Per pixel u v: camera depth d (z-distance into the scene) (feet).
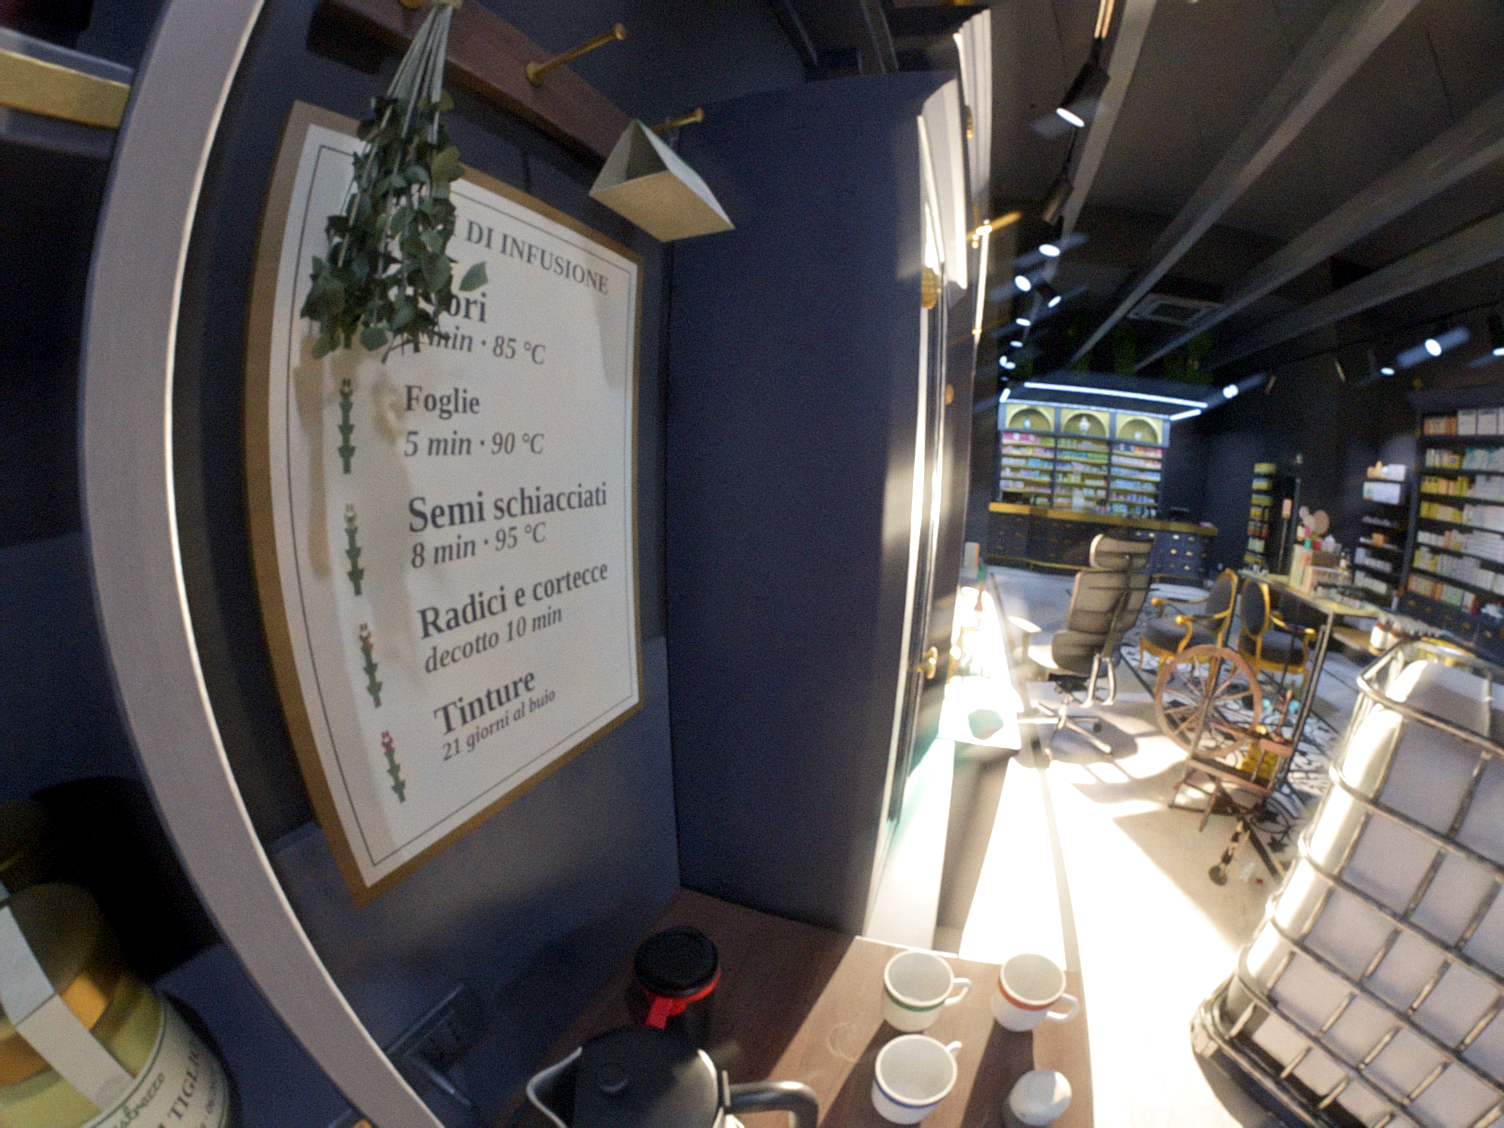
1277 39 4.116
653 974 1.415
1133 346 24.489
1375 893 1.956
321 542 0.796
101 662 0.397
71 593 0.345
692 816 2.428
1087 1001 4.013
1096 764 8.640
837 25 2.560
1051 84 8.755
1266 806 5.949
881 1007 1.677
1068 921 5.172
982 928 5.253
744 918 2.247
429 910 1.047
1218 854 5.774
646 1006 1.722
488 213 1.007
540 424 1.335
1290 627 9.925
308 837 0.762
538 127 1.119
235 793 0.257
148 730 0.193
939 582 4.637
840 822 2.158
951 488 4.435
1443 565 8.130
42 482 0.281
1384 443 11.548
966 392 4.216
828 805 2.159
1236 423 24.244
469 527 1.155
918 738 4.841
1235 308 13.263
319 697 0.807
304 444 0.733
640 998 1.757
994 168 13.518
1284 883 2.992
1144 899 5.281
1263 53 4.702
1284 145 4.906
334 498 0.812
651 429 1.973
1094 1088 3.019
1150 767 8.348
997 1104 1.260
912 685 3.185
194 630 0.595
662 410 2.027
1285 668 9.619
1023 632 9.365
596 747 1.736
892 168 1.550
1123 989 4.047
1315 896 2.467
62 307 0.188
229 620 0.664
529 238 1.151
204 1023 0.279
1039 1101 1.111
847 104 1.531
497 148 1.021
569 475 1.480
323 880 0.780
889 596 1.894
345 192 0.659
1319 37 2.529
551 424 1.376
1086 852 6.359
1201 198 8.420
